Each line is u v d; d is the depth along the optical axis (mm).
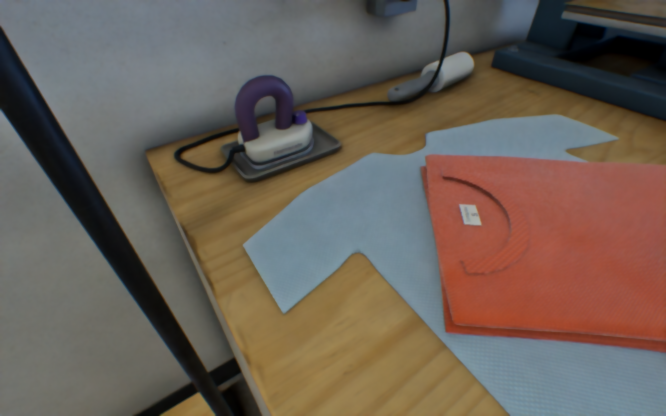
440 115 576
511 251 299
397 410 237
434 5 670
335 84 645
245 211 402
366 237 362
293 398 245
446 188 377
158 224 603
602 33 754
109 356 714
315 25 558
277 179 449
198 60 490
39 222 494
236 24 491
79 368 687
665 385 243
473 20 753
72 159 250
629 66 726
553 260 294
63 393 701
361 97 641
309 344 276
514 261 291
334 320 291
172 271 680
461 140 506
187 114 524
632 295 268
